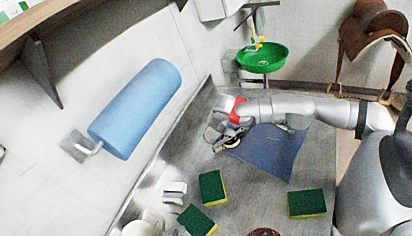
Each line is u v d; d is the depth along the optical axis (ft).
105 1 1.103
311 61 5.635
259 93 2.607
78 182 1.230
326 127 1.883
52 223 0.991
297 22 4.836
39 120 0.923
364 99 5.261
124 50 1.501
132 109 1.176
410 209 0.550
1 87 0.658
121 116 1.120
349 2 3.604
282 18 4.951
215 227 1.502
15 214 0.737
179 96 2.359
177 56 2.201
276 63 2.704
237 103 1.368
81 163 1.238
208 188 1.711
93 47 1.220
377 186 0.761
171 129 2.211
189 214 1.571
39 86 0.893
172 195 1.771
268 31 5.504
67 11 0.562
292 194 1.431
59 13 0.492
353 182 1.001
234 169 1.895
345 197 1.130
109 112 1.111
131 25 1.505
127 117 1.141
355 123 1.057
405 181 0.616
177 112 2.366
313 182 1.531
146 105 1.257
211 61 2.992
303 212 1.292
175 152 2.290
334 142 1.726
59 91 1.036
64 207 1.102
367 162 0.900
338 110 1.102
